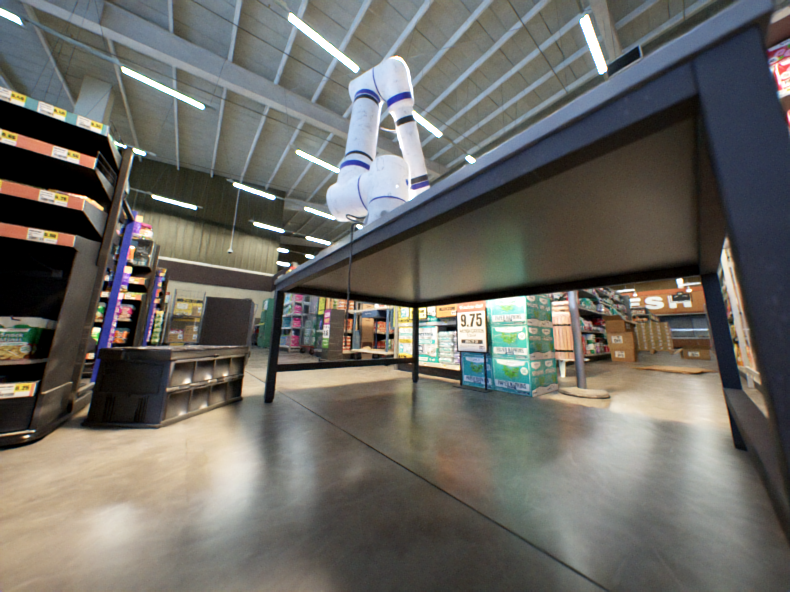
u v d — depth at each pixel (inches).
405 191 36.37
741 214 10.26
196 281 391.88
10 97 39.06
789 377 8.99
